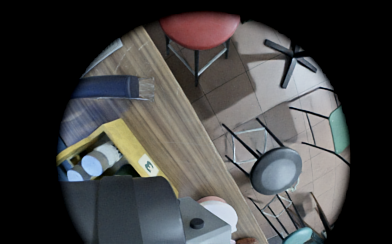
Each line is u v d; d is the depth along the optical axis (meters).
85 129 0.249
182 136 0.270
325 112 1.187
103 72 0.205
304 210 1.856
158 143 0.274
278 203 1.728
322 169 1.517
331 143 1.355
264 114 1.183
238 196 0.353
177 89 0.230
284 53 0.927
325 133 1.295
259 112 1.174
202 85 1.053
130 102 0.234
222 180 0.326
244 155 1.365
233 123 1.209
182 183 0.324
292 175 0.677
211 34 0.394
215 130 1.230
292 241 1.010
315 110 1.177
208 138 0.276
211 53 0.947
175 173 0.309
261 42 0.912
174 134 0.267
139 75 0.215
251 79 1.045
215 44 0.417
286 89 1.087
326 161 1.466
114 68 0.205
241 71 1.015
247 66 0.998
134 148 0.245
